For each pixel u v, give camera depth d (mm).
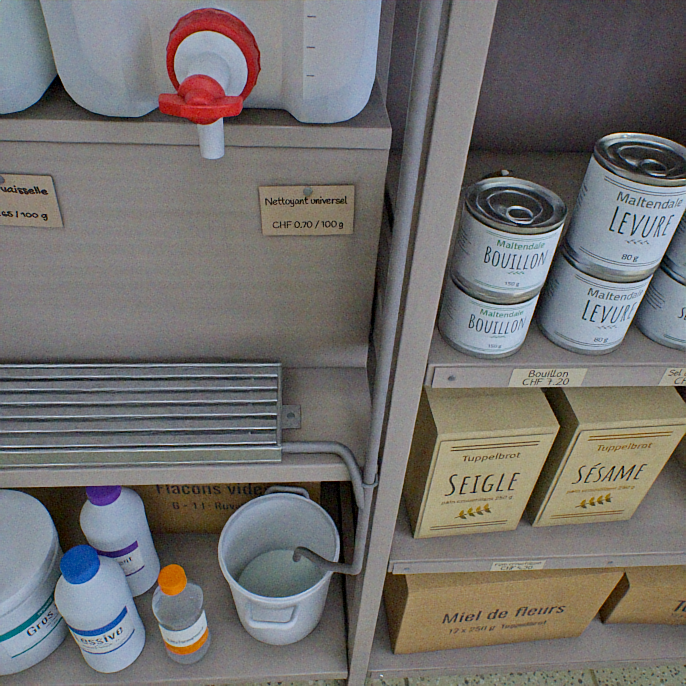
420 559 721
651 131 804
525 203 467
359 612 793
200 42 420
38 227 547
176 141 499
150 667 916
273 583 982
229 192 536
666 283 516
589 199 460
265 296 613
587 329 510
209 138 430
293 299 617
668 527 769
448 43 341
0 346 634
